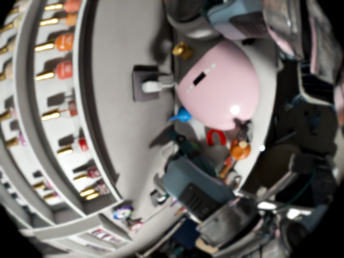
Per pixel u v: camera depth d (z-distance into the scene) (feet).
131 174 1.125
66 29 0.365
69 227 0.384
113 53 0.732
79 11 0.286
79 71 0.553
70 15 0.273
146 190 1.381
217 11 0.211
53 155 0.470
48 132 0.442
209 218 0.193
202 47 0.893
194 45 0.944
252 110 0.602
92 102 0.710
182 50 0.866
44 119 0.363
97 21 0.531
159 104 1.231
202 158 0.370
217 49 0.583
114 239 0.837
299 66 0.778
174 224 3.380
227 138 0.944
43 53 0.302
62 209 0.436
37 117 0.364
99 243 0.592
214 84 0.627
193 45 0.952
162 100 1.251
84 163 0.679
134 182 1.180
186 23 0.617
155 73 1.001
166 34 1.059
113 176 0.948
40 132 0.388
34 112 0.341
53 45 0.291
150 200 1.517
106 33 0.628
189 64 1.055
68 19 0.279
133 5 0.672
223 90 0.606
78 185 0.627
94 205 0.656
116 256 1.030
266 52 0.501
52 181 0.342
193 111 0.864
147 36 0.903
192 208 0.260
